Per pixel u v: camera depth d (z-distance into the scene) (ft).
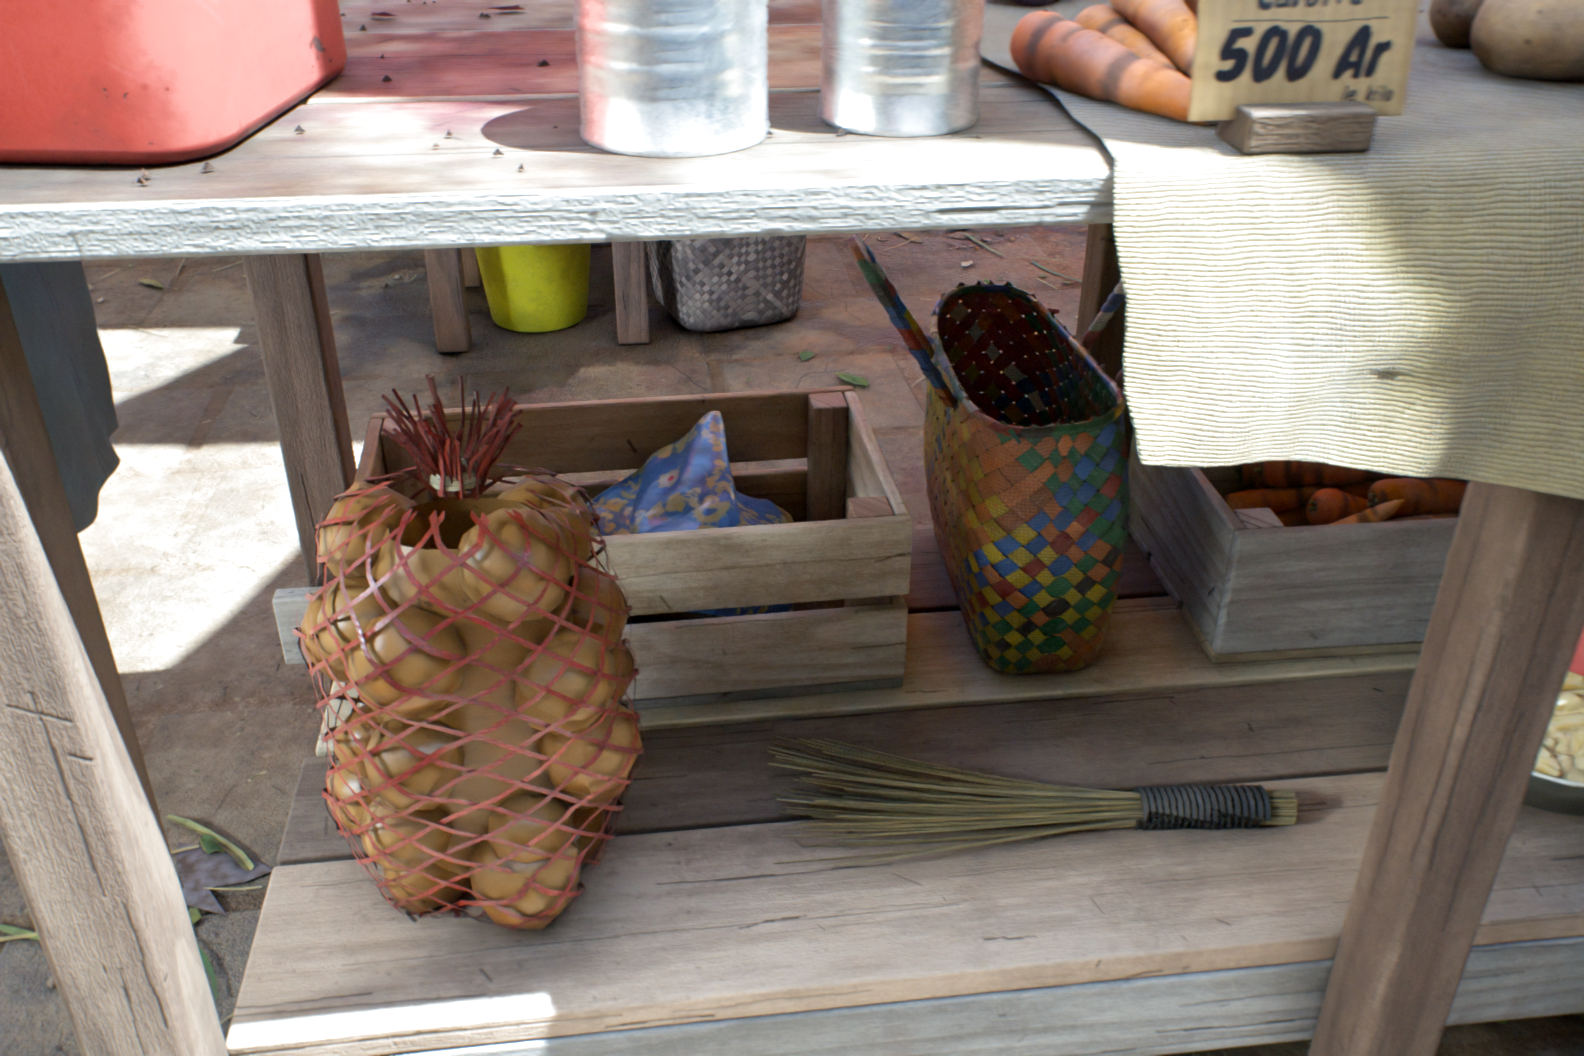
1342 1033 2.786
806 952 2.759
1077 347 3.626
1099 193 1.731
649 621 3.457
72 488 2.966
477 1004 2.646
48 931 2.143
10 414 1.792
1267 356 1.720
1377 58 1.745
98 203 1.587
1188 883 2.927
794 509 4.041
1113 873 2.951
